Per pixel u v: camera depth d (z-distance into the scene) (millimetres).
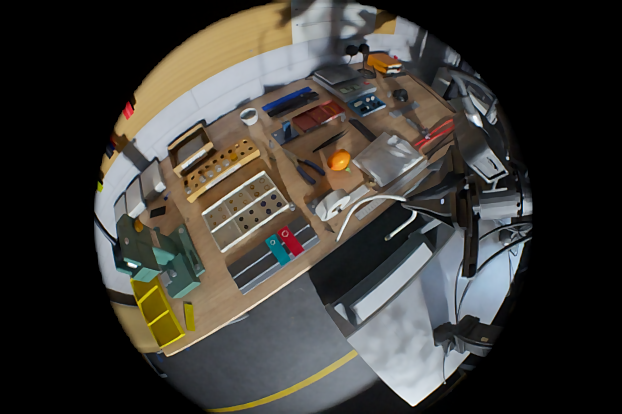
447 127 658
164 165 591
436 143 624
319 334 1231
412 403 320
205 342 1176
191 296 461
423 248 1091
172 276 424
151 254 338
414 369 367
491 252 459
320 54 646
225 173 552
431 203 195
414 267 1057
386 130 631
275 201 542
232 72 516
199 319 442
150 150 522
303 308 1288
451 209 160
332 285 1337
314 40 560
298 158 577
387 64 688
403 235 1446
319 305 1295
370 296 1012
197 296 462
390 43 723
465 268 152
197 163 584
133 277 274
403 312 420
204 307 454
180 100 469
